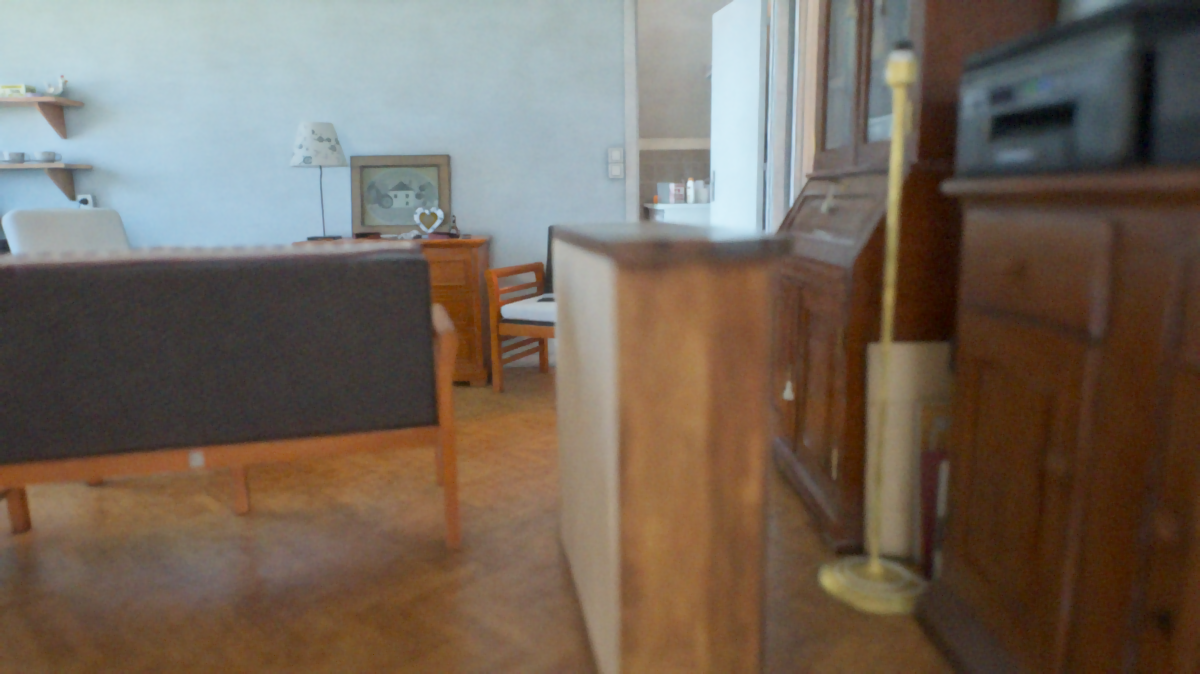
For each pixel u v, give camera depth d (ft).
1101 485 3.632
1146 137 3.356
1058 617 3.891
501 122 13.201
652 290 4.002
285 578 6.263
